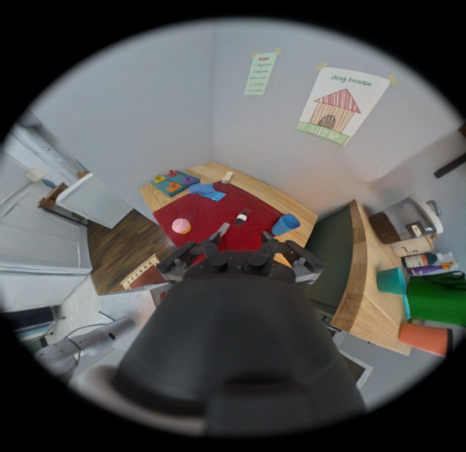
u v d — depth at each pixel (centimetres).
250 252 8.4
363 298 6.6
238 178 52.4
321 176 31.1
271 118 20.7
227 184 46.8
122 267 61.5
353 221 21.6
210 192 38.6
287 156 33.5
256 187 49.6
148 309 21.2
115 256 64.4
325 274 19.0
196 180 43.0
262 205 41.8
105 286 43.4
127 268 62.9
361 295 7.1
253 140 34.7
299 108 12.4
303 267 6.4
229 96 15.3
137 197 43.0
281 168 40.8
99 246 62.0
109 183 23.7
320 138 18.8
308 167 31.8
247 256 7.7
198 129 33.6
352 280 10.7
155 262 74.4
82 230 55.0
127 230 83.5
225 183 47.0
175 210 33.9
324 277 18.5
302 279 5.6
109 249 65.4
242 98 15.2
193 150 45.7
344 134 12.4
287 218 30.4
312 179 35.1
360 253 13.2
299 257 7.3
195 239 29.4
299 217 42.6
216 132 39.0
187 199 37.7
